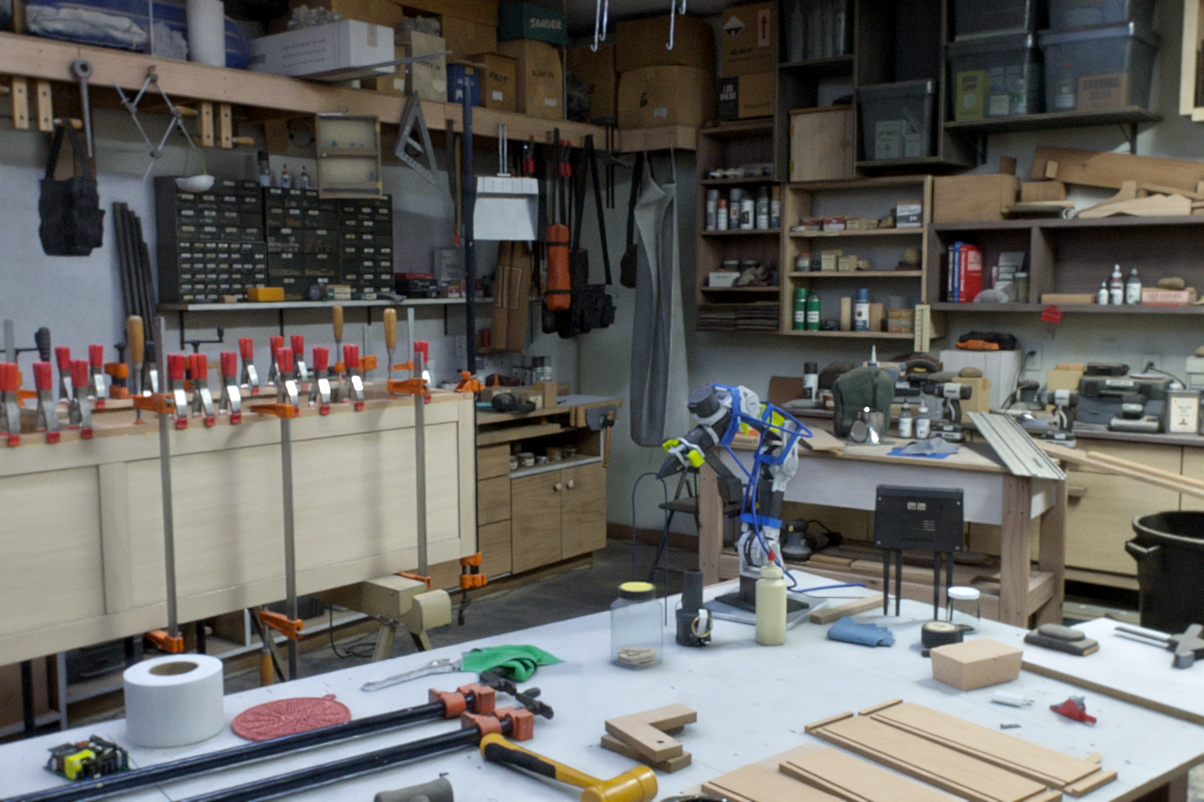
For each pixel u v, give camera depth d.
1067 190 5.106
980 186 5.105
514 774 1.806
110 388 3.203
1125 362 5.022
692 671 2.274
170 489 2.564
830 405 5.305
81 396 2.524
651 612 2.675
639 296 6.022
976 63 5.260
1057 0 5.063
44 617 2.496
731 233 5.871
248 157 5.046
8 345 2.710
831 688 2.177
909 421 4.752
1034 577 4.429
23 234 4.320
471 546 3.375
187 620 2.734
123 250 4.575
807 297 5.710
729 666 2.302
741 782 1.730
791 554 4.638
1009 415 4.657
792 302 5.753
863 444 4.579
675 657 2.358
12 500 2.431
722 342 6.249
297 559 2.952
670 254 5.939
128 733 1.941
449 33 5.304
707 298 6.081
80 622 2.548
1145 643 2.373
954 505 2.553
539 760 1.778
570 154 6.099
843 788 1.713
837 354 5.845
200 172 4.871
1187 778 2.208
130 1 4.154
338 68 4.328
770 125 5.680
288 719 2.016
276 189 4.985
